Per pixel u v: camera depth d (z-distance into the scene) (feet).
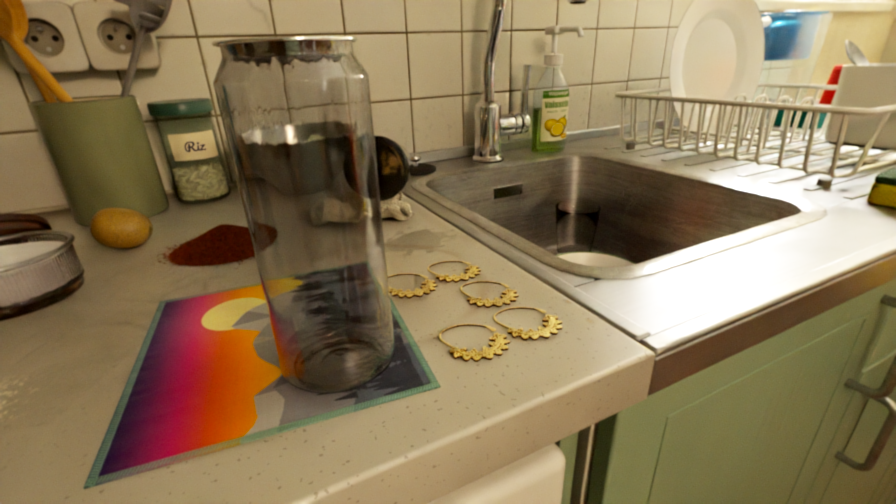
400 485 0.678
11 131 1.771
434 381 0.806
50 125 1.525
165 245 1.488
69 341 0.983
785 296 1.044
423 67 2.419
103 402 0.798
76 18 1.643
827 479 2.082
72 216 1.825
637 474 1.173
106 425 0.746
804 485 1.941
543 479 0.866
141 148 1.703
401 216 1.581
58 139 1.544
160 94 1.943
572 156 2.587
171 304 1.106
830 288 1.137
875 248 1.254
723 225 1.960
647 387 0.904
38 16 1.596
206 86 2.008
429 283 1.149
